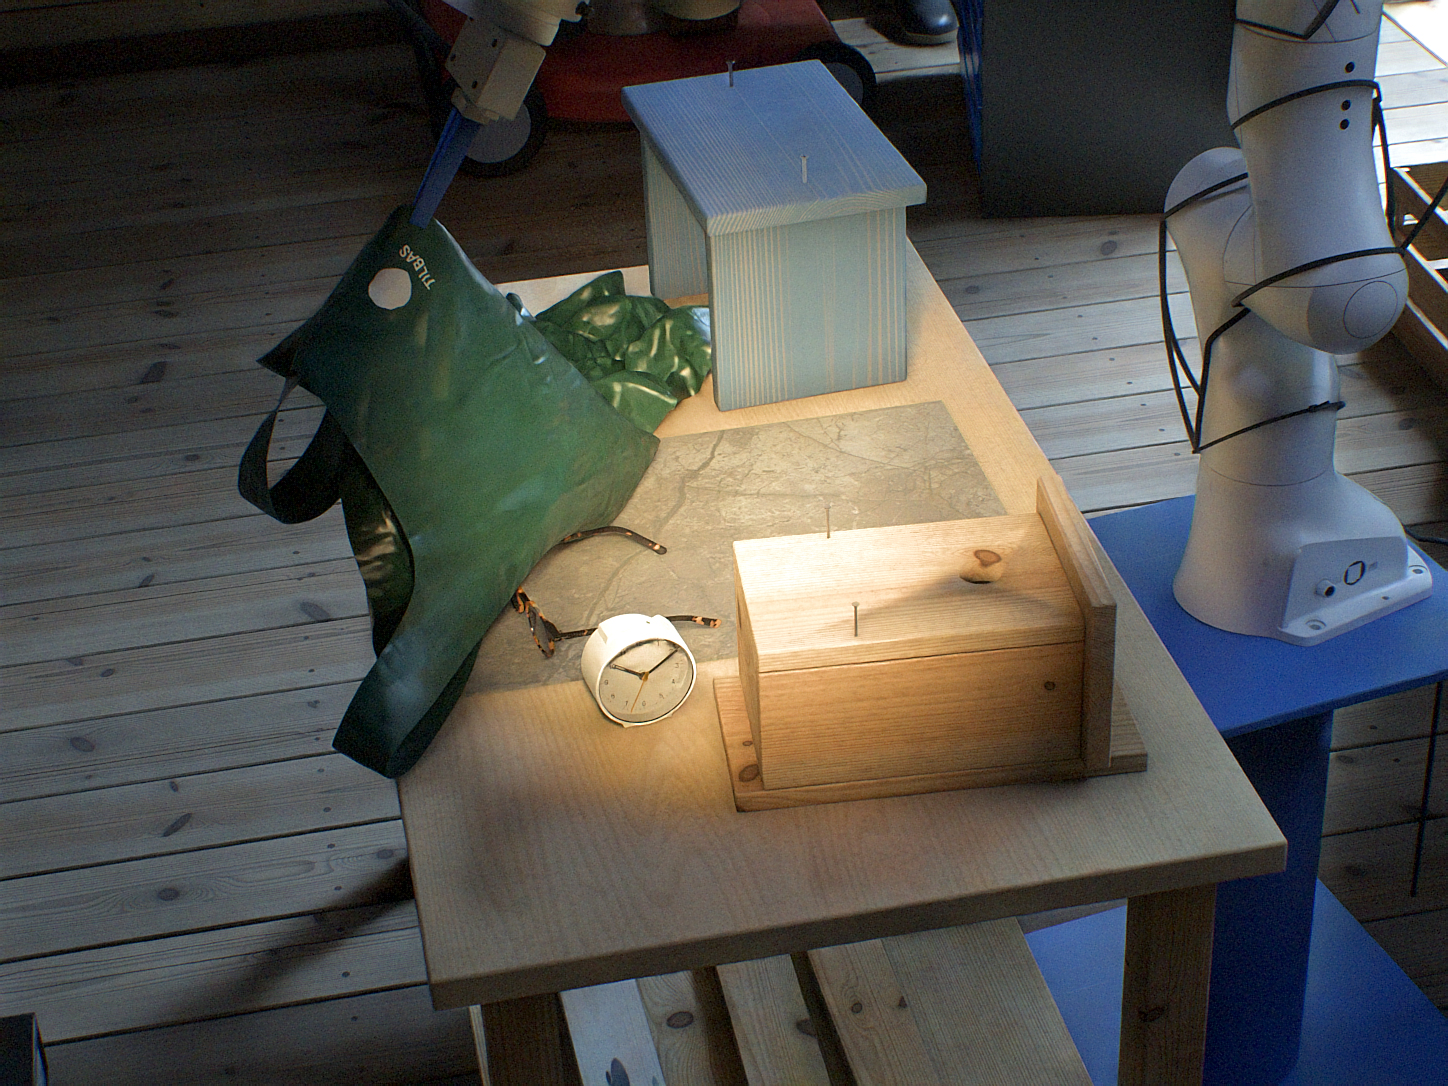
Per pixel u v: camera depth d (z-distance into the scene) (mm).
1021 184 4208
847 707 1824
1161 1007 1919
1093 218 4227
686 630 2061
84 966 2760
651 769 1913
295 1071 2610
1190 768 1885
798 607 1837
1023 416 3681
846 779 1858
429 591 1959
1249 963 2413
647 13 4568
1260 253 2034
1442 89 4620
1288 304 2020
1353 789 2924
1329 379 2142
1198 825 1829
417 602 1951
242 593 3374
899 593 1847
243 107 4792
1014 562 1875
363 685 1910
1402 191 3743
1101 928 2722
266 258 4235
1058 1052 2302
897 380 2399
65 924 2821
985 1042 2317
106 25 4915
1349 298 1993
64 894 2865
